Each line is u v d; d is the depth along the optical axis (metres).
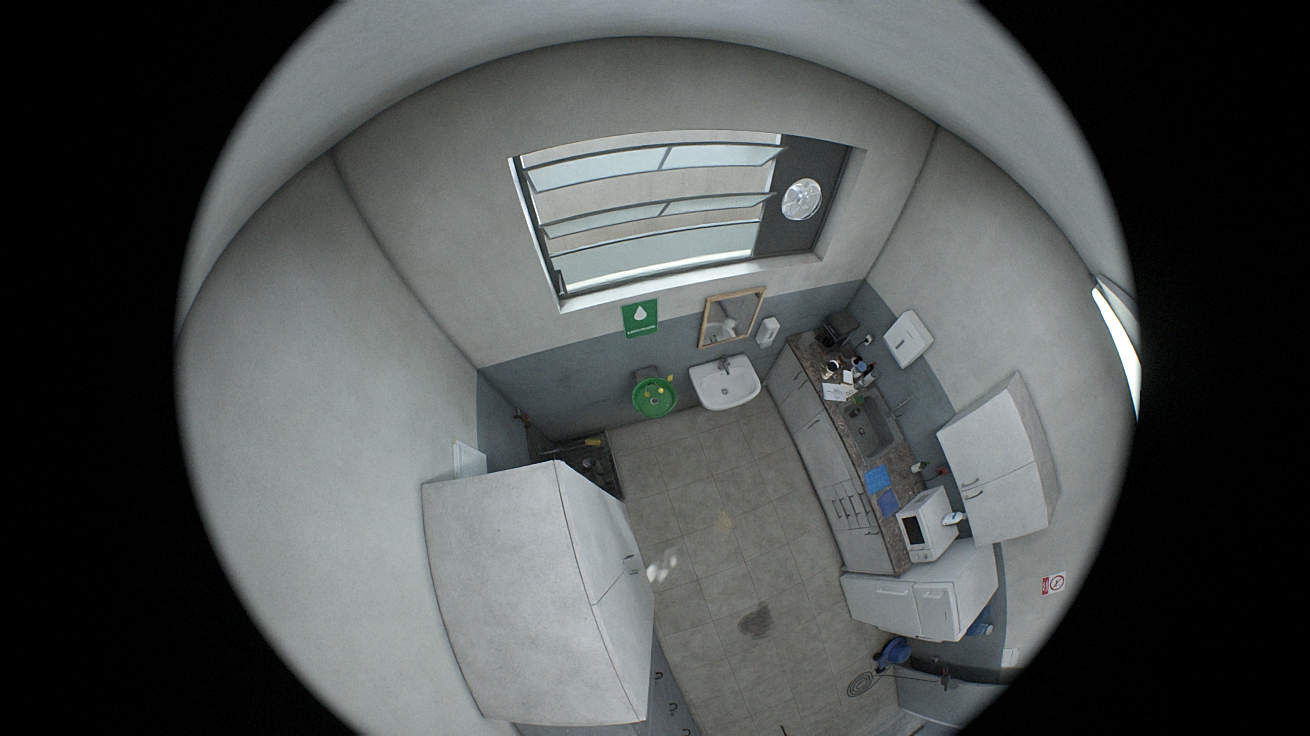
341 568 0.271
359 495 0.453
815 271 1.707
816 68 0.617
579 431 2.707
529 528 0.711
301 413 0.328
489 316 1.252
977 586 0.643
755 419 2.916
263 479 0.152
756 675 1.478
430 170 0.633
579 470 2.510
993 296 0.890
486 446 1.377
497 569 0.632
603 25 0.287
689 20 0.261
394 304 0.828
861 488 1.733
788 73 0.646
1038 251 0.487
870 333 2.050
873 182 1.149
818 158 1.108
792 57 0.585
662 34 0.461
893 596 1.196
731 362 2.284
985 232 0.817
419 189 0.663
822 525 2.278
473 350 1.392
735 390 2.305
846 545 1.922
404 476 0.681
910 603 1.009
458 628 0.496
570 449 2.743
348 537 0.348
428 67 0.203
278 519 0.153
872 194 1.224
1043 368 0.583
